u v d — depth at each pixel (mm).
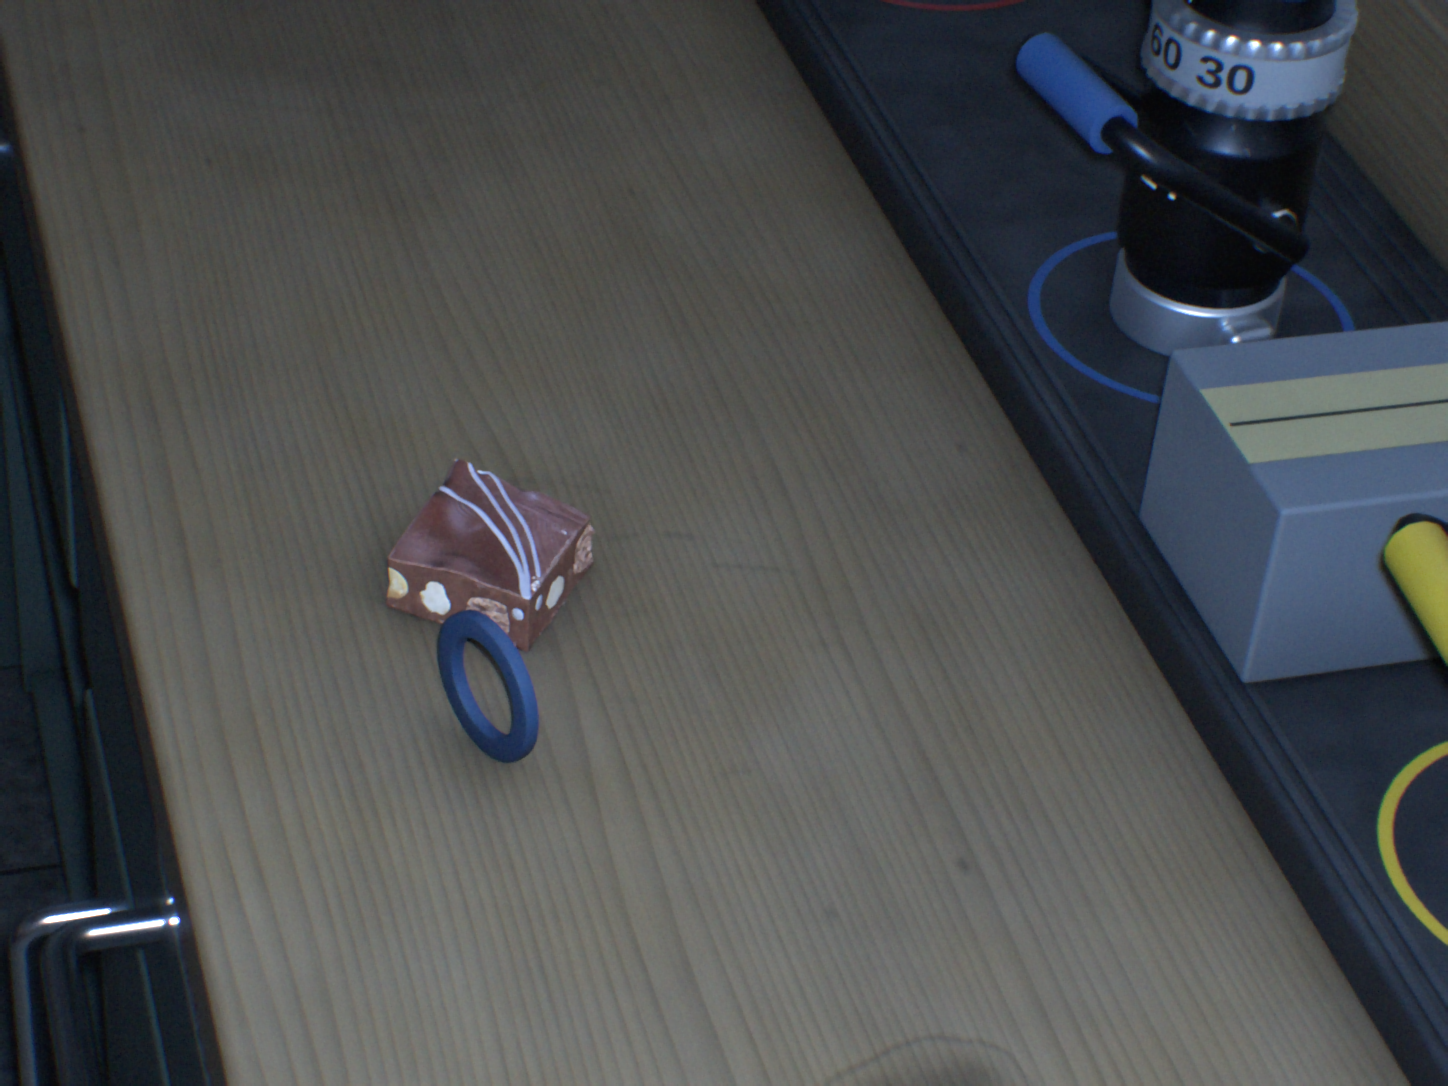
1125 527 1063
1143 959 933
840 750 997
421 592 1026
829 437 1132
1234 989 926
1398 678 1012
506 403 1133
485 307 1181
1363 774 974
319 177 1246
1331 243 1222
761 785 981
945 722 1012
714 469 1111
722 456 1118
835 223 1248
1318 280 1200
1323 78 1082
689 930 928
